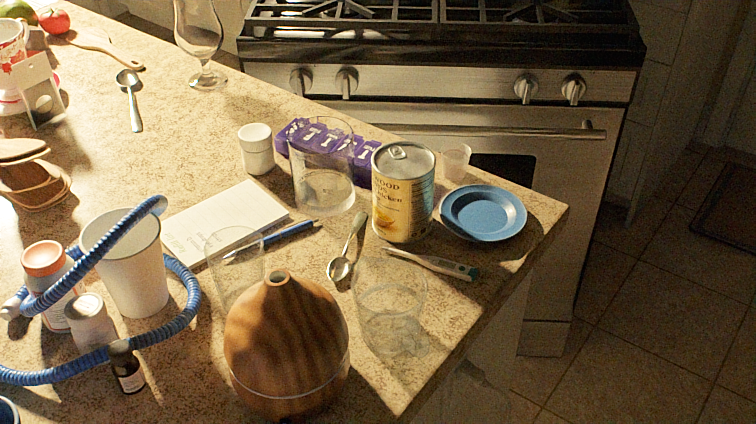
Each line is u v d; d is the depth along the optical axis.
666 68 1.933
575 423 1.779
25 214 0.994
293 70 1.376
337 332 0.707
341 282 0.891
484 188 1.003
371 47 1.330
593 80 1.348
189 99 1.212
